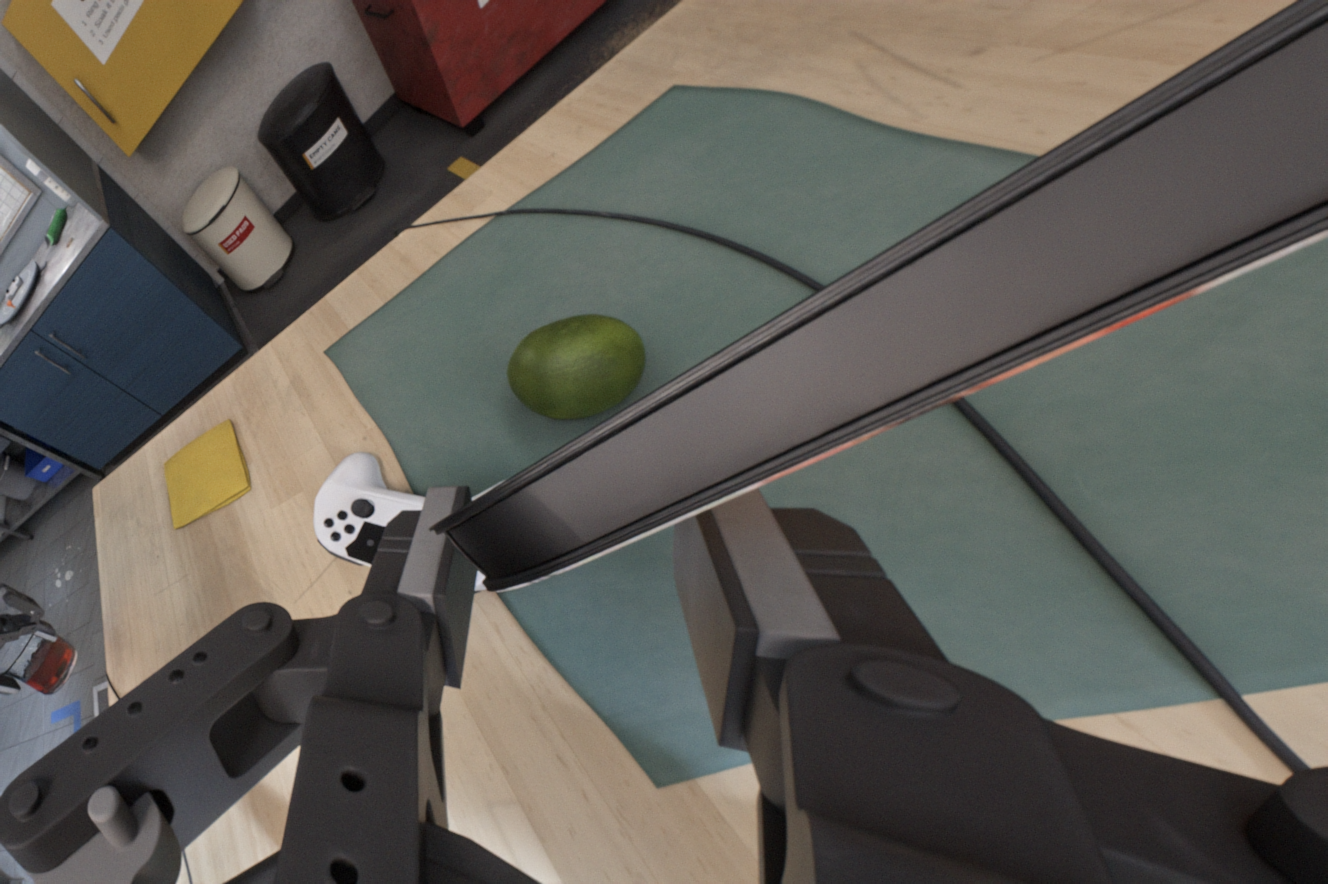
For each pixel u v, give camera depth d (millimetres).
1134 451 198
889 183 275
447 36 1291
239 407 637
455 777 327
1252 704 169
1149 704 179
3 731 2325
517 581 59
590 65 1301
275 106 1655
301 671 76
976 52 270
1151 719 179
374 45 1603
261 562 517
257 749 82
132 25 1362
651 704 271
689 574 71
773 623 51
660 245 348
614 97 414
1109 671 186
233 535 562
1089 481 203
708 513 66
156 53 1415
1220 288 197
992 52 266
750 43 353
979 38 271
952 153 262
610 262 368
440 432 419
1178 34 226
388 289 522
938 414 236
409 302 492
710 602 61
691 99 366
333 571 450
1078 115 238
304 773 52
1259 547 175
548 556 56
